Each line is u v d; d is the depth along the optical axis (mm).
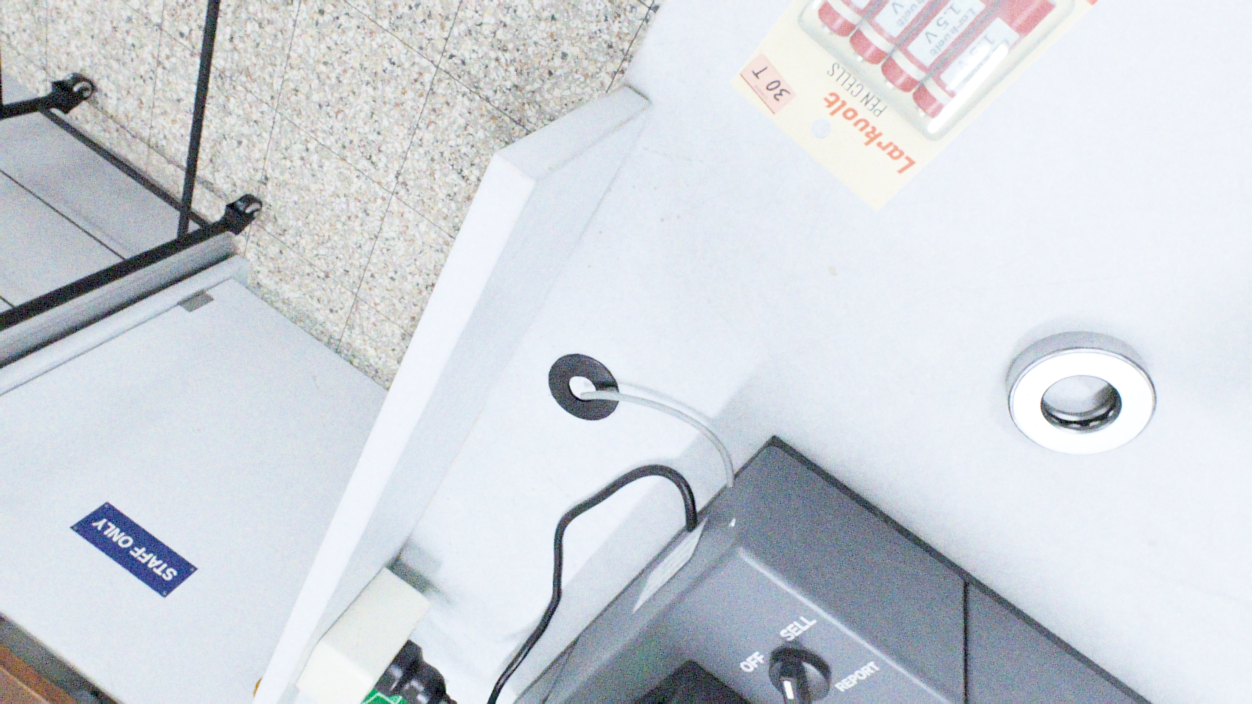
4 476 1261
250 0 1465
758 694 344
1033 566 354
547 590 498
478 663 570
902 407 341
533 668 546
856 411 350
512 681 565
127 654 1170
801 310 336
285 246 1746
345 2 1391
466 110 1404
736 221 328
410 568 544
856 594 318
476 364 333
